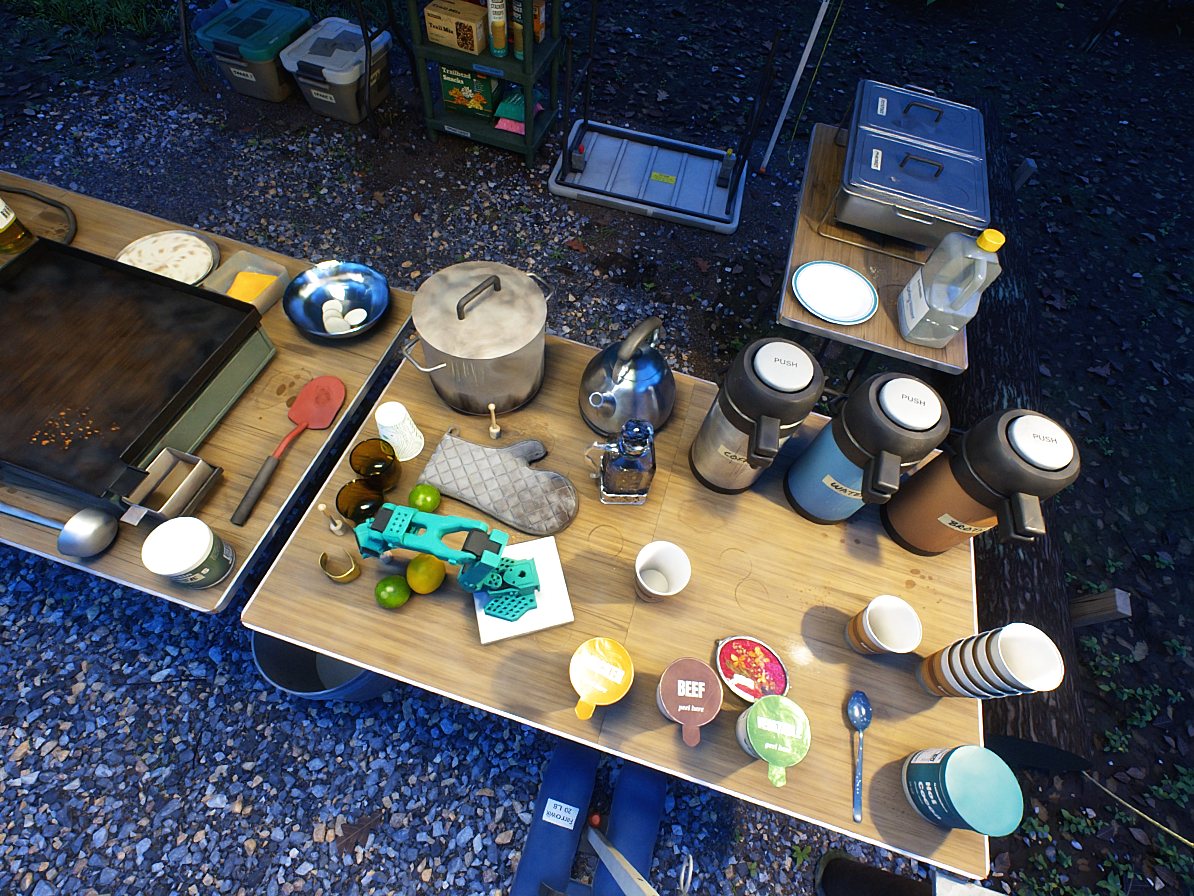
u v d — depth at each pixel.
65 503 0.984
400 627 0.935
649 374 1.067
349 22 2.771
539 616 0.948
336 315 1.204
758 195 2.830
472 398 1.081
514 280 1.064
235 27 2.662
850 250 1.540
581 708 0.804
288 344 1.200
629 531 1.061
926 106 1.547
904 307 1.394
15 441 0.904
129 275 1.097
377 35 2.528
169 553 0.859
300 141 2.706
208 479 0.980
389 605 0.910
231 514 1.003
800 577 1.048
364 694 1.420
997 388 1.960
